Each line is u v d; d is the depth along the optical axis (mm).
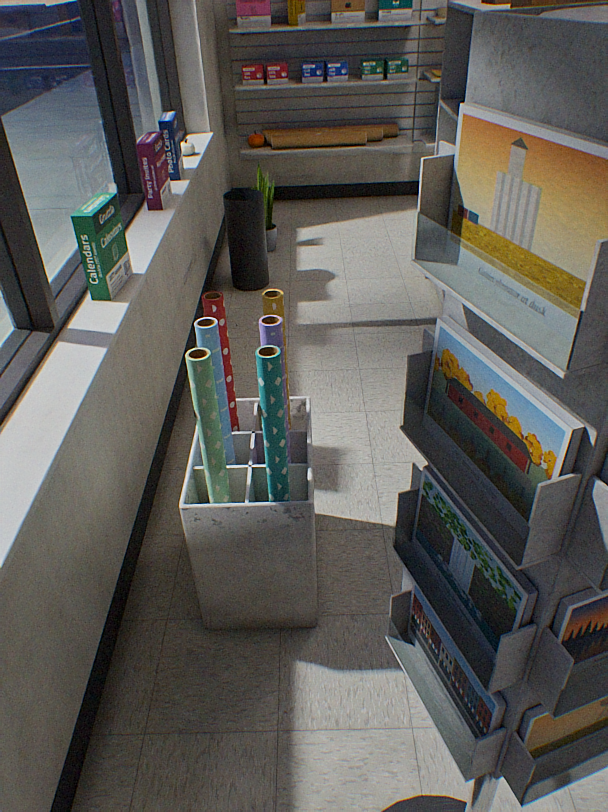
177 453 2252
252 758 1381
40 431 1318
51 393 1435
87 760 1391
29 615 1160
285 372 1573
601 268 293
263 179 3514
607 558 380
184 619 1681
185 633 1646
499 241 389
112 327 1686
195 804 1310
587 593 449
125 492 1768
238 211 3084
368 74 3875
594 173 306
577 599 445
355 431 2316
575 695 493
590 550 393
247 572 1517
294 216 4275
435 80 3837
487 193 389
